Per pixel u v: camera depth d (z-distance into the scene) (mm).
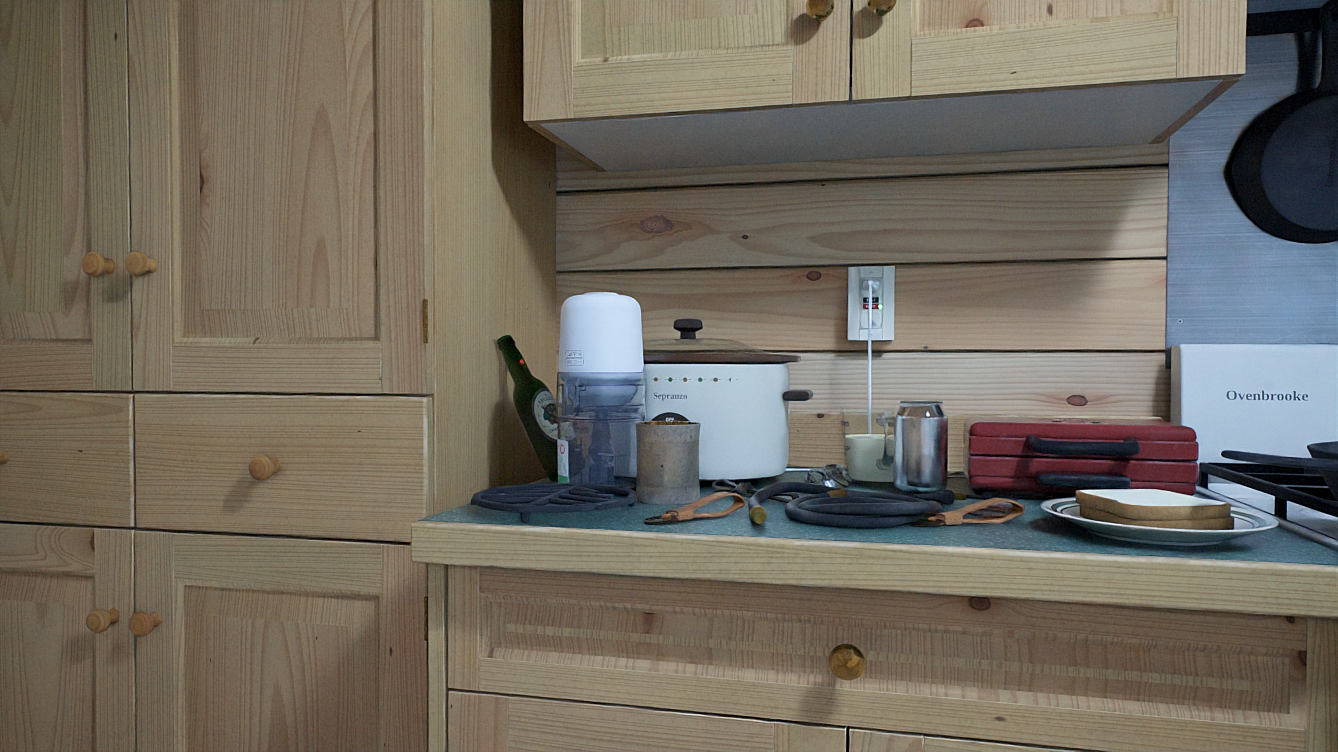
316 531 1150
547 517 963
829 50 1110
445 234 1151
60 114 1230
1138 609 806
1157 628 802
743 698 892
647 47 1172
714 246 1476
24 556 1260
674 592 906
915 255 1402
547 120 1202
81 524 1238
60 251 1235
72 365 1233
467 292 1212
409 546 1120
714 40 1150
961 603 841
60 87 1228
